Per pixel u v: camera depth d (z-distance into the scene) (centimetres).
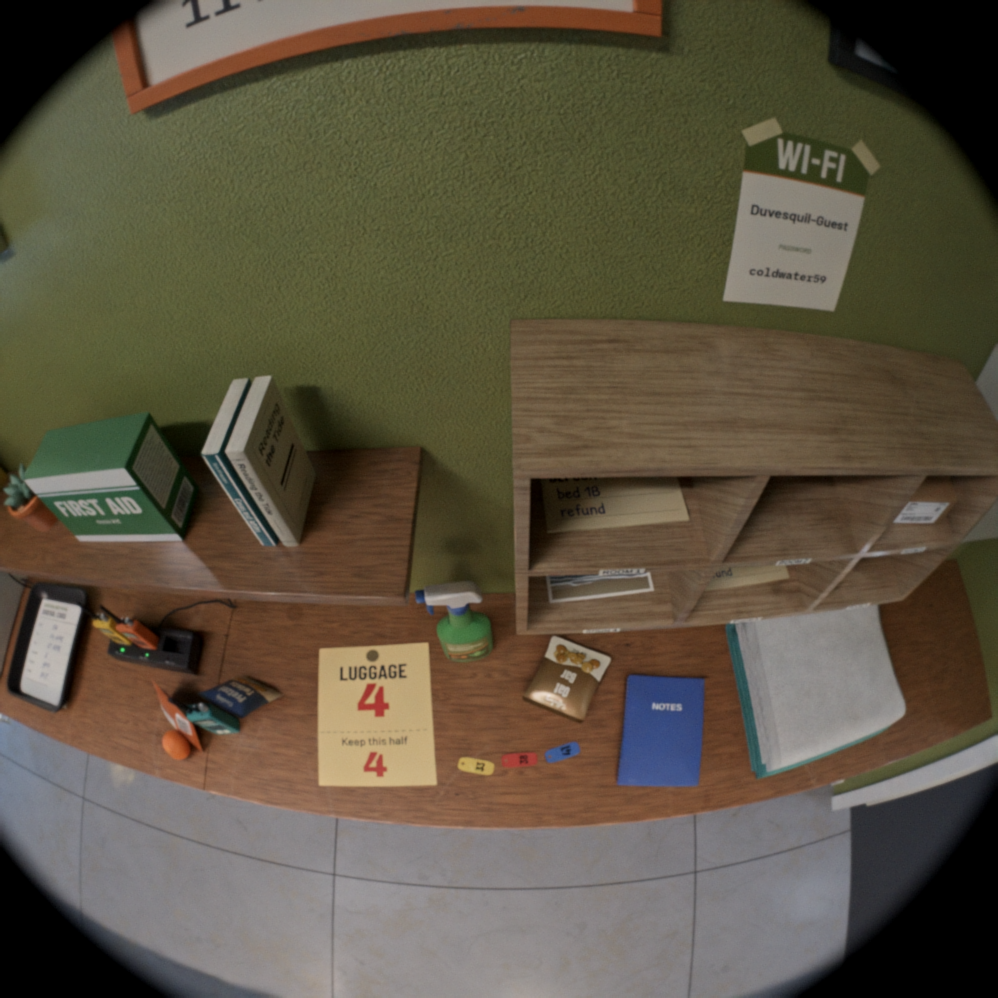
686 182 41.2
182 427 69.9
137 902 128.2
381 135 38.8
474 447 73.1
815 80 28.8
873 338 52.5
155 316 53.7
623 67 32.4
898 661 88.2
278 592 61.0
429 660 100.2
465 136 39.1
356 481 69.9
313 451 73.5
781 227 43.1
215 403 66.2
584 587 75.1
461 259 50.0
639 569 57.5
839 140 33.4
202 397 65.2
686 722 87.9
